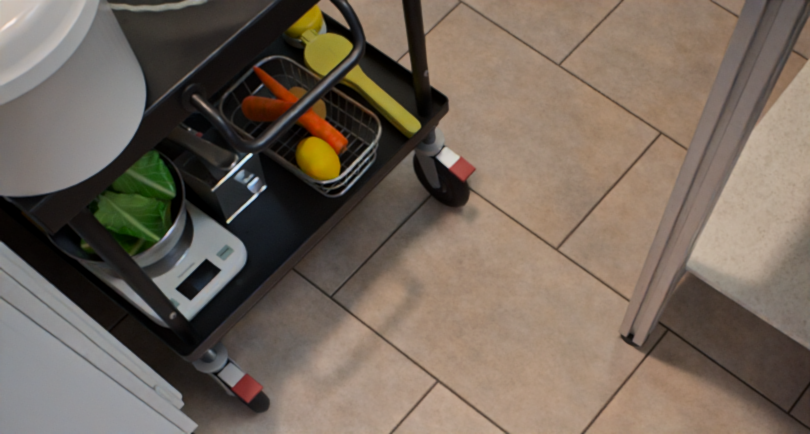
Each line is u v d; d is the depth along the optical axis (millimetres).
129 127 699
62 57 584
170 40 747
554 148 1439
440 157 1263
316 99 819
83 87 627
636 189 1417
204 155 1043
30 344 782
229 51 757
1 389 788
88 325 877
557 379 1303
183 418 1114
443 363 1307
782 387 1307
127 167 746
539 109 1465
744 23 668
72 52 590
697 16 1539
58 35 574
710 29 1530
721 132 803
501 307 1340
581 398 1293
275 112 1100
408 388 1292
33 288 778
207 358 1120
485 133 1446
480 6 1535
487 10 1532
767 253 1115
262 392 1198
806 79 1208
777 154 1166
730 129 777
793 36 682
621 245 1381
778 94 1487
